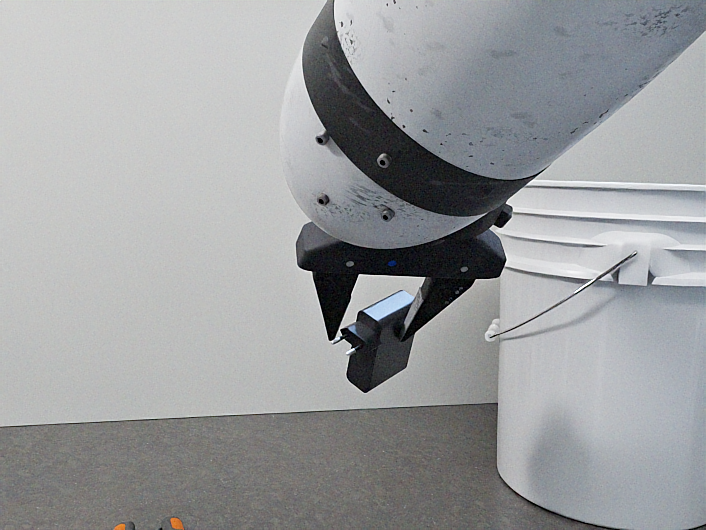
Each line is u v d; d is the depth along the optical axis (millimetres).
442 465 872
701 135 1153
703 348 688
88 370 968
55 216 930
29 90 902
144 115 939
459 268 519
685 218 659
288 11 966
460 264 515
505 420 815
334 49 229
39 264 933
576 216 689
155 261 969
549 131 213
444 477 837
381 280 1053
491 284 1099
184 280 982
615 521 721
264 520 717
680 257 666
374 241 269
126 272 962
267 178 991
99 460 851
